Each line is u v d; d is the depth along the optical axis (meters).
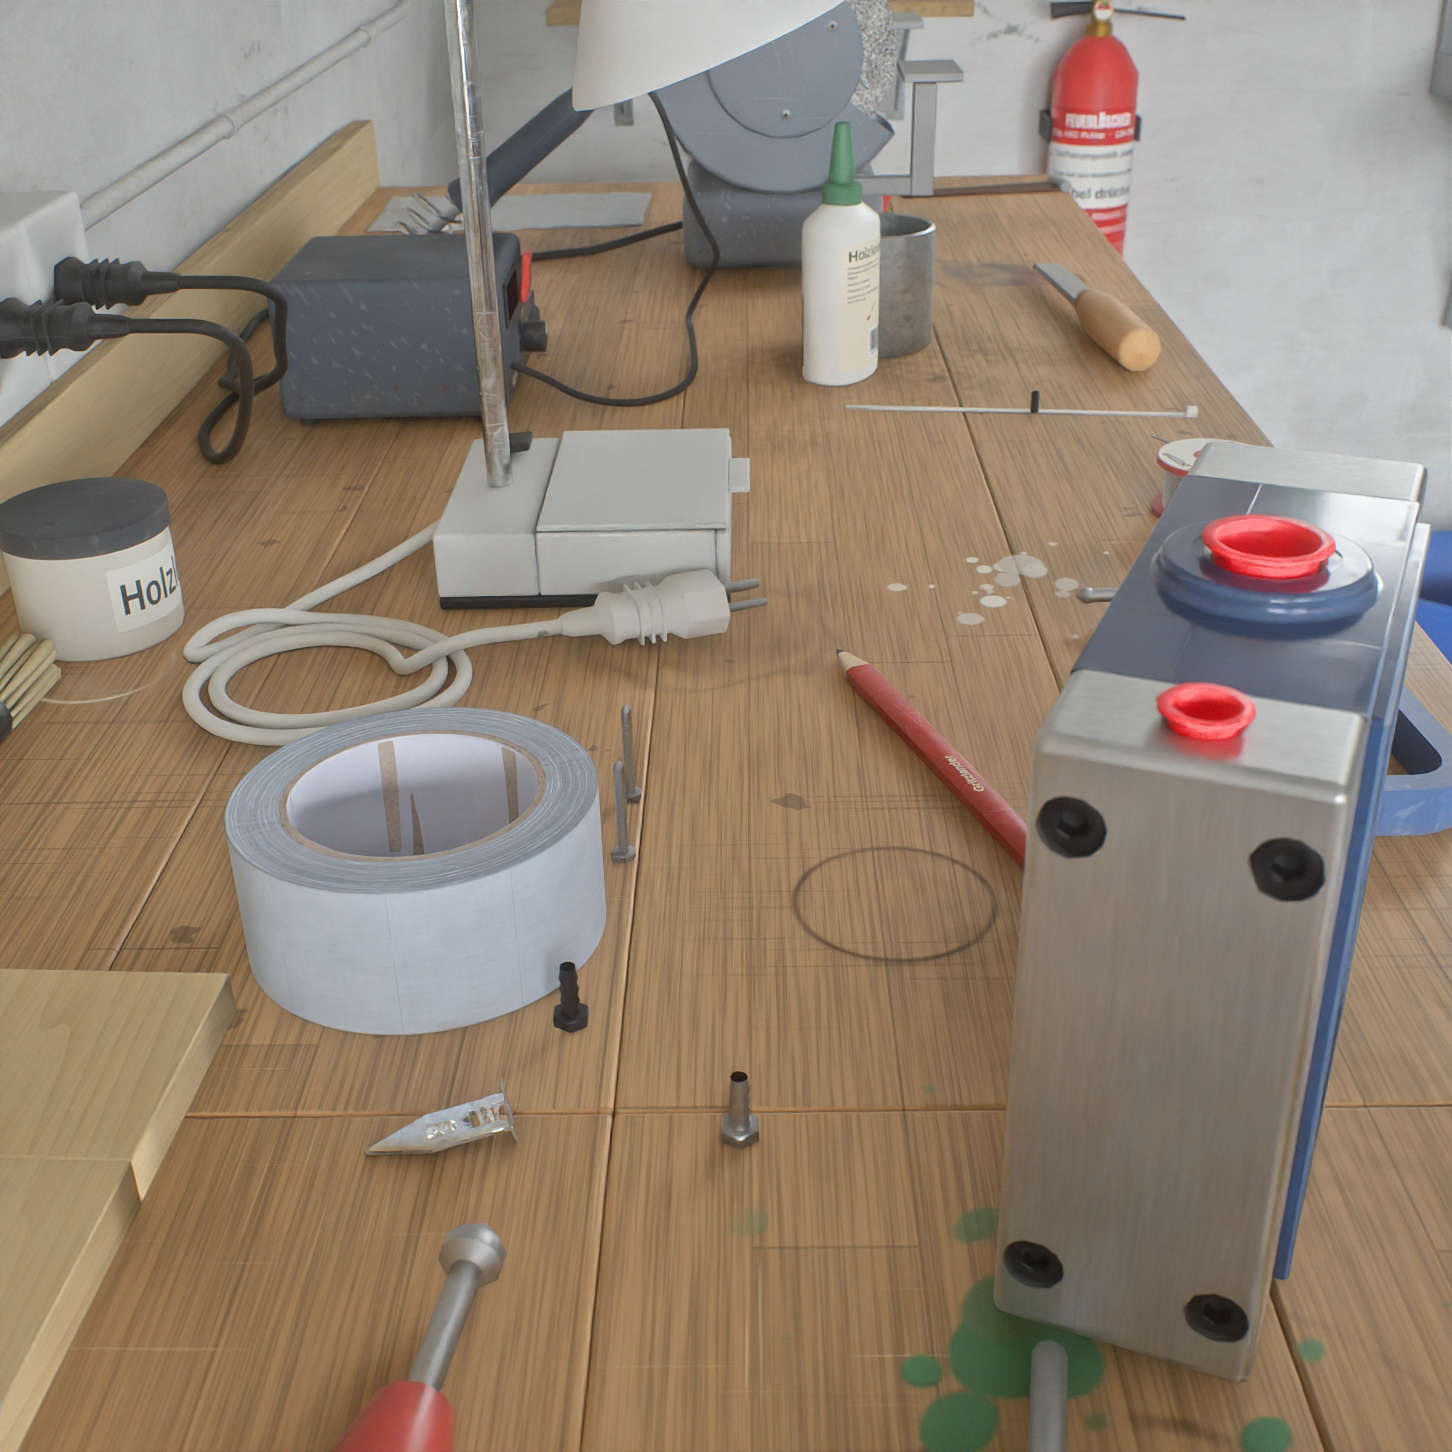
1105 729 0.328
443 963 0.499
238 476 0.935
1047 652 0.727
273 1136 0.472
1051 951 0.347
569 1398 0.393
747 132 1.169
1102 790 0.326
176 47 1.149
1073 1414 0.386
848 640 0.739
